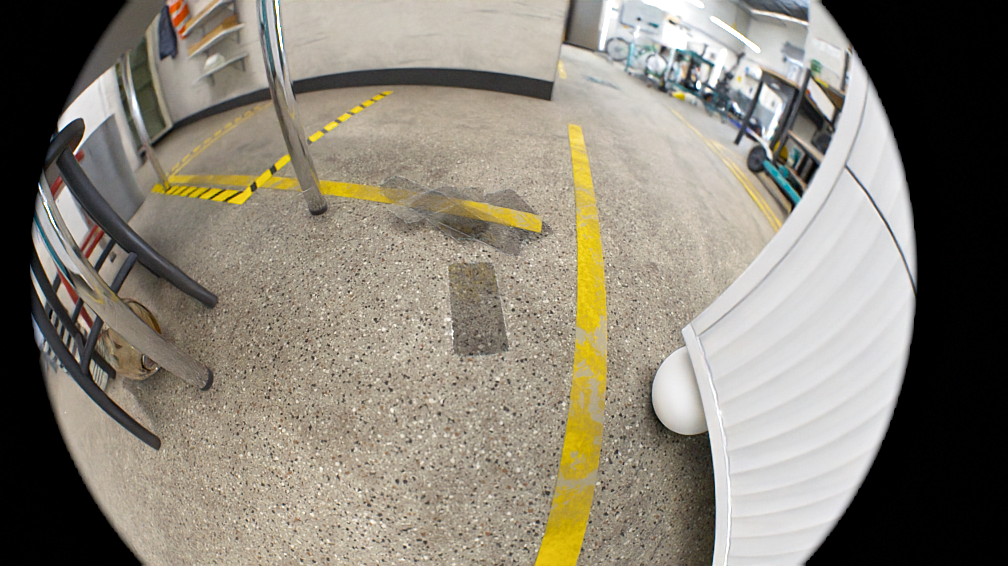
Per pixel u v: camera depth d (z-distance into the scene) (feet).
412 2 2.601
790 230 0.335
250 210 1.662
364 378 1.020
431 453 0.858
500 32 2.853
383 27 2.971
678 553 0.475
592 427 0.928
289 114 1.067
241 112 3.872
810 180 3.042
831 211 0.197
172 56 2.294
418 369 1.066
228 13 2.154
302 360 1.032
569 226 1.666
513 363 1.105
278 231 1.522
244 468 0.668
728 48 13.626
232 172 2.082
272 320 1.133
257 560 0.385
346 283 1.306
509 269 1.419
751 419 0.390
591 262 1.482
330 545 0.555
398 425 0.915
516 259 1.464
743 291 0.506
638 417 0.944
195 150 2.777
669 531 0.572
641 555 0.525
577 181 2.022
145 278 1.158
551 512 0.714
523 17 2.594
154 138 4.037
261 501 0.597
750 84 13.752
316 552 0.517
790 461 0.197
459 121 2.669
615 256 1.530
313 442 0.821
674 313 1.287
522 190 1.876
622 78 7.705
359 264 1.386
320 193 1.546
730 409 0.484
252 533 0.476
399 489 0.757
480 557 0.599
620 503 0.710
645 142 2.934
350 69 3.623
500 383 1.048
